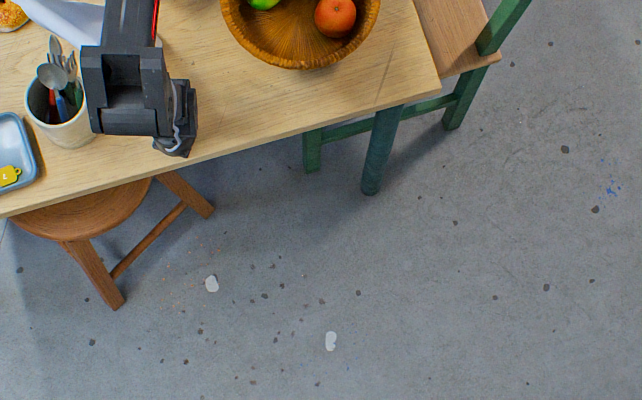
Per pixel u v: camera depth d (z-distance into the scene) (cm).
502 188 224.8
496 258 221.3
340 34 149.1
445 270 220.4
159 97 108.1
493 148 226.7
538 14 234.0
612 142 227.7
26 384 212.9
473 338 217.4
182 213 221.7
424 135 227.0
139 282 218.2
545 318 218.7
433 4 185.2
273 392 213.8
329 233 221.6
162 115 109.8
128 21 107.7
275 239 221.0
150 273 218.7
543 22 233.6
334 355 215.8
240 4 151.1
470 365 216.1
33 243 219.5
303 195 223.3
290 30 151.3
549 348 217.3
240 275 219.1
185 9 153.0
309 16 152.0
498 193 224.5
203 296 217.9
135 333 215.8
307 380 214.6
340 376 214.9
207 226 221.2
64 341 215.1
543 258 221.5
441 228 222.4
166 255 219.6
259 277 219.1
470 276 220.3
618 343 217.9
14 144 147.3
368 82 151.2
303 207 222.7
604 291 220.3
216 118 149.4
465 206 223.6
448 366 215.9
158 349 215.2
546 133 227.8
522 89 229.9
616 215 224.1
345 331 217.0
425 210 223.2
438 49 183.3
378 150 188.6
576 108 229.2
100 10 142.5
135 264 219.0
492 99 229.2
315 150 207.6
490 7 234.1
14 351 214.3
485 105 228.9
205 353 215.3
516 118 228.4
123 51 105.4
